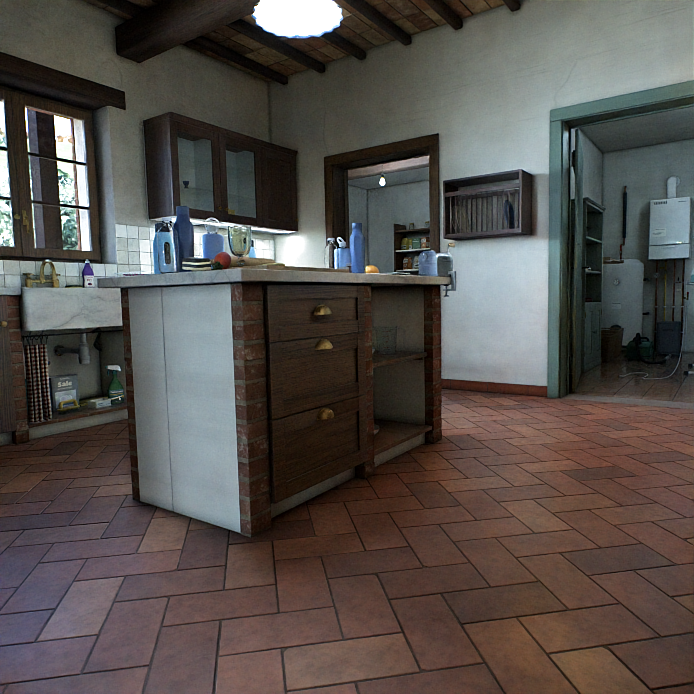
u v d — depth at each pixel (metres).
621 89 3.792
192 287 1.928
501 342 4.428
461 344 4.627
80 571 1.657
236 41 4.682
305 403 2.048
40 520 2.055
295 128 5.441
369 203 9.743
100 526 1.987
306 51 4.902
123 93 4.281
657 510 2.018
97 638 1.327
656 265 7.221
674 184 6.939
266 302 1.872
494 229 4.383
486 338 4.497
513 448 2.869
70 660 1.245
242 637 1.316
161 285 1.967
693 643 1.255
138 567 1.674
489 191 4.381
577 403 3.991
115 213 4.264
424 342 2.968
